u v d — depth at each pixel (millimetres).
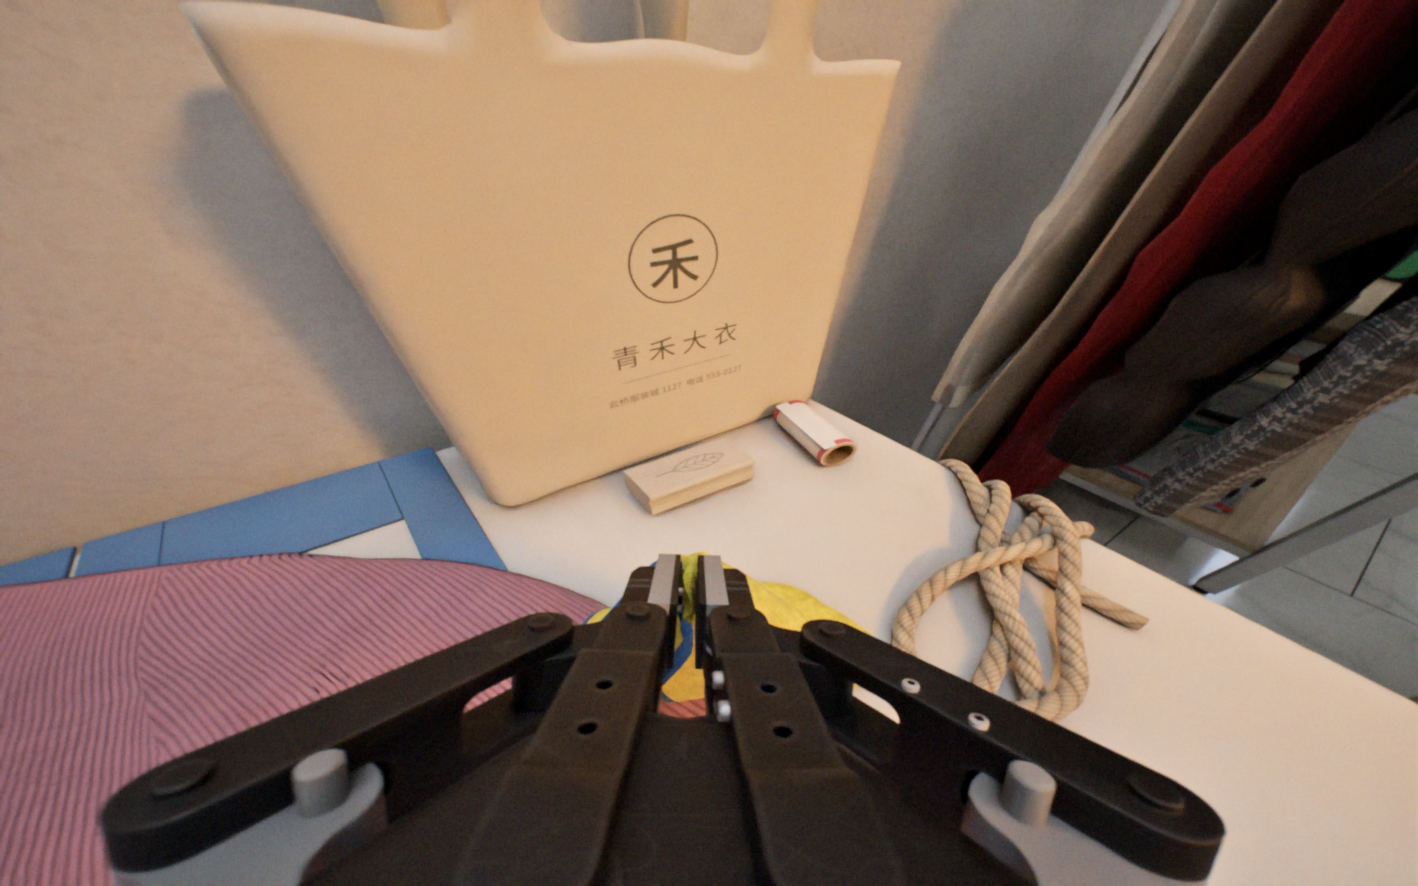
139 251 248
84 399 277
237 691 218
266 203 261
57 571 285
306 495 343
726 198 257
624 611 100
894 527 328
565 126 194
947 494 357
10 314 239
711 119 223
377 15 236
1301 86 257
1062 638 246
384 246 186
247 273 277
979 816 60
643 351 301
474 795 54
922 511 341
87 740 203
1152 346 330
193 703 214
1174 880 53
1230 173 286
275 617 248
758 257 299
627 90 196
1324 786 204
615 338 282
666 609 107
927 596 267
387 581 272
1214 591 1027
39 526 308
